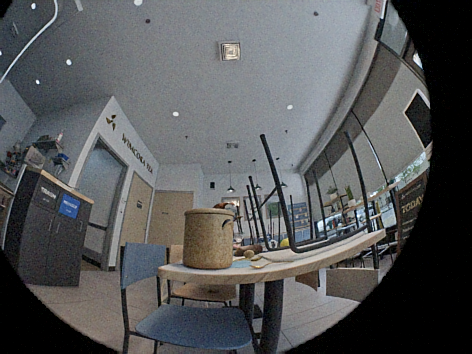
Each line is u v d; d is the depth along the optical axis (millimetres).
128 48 1917
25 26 1102
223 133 3327
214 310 434
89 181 2924
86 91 2506
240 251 639
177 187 4037
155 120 3107
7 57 1375
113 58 2025
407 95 740
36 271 452
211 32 1753
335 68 1850
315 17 1343
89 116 2330
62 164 1742
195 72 2245
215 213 405
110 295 916
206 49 1948
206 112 2880
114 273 1735
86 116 2354
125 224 2588
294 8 1333
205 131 3305
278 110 2719
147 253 549
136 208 3087
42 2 942
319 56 1772
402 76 762
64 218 1030
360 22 1116
